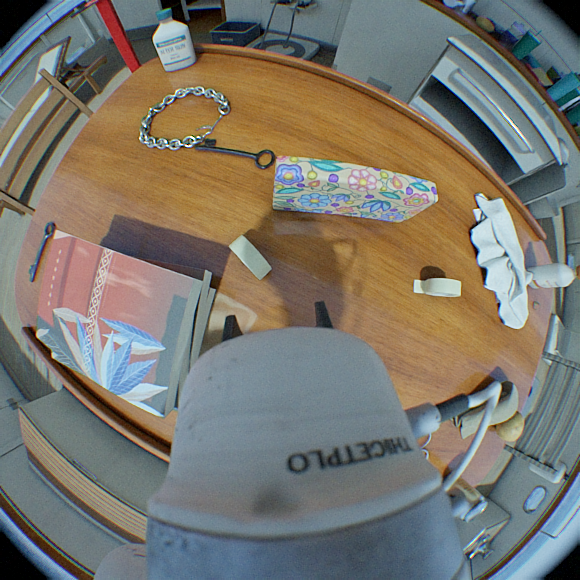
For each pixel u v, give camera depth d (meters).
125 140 0.278
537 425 0.430
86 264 0.168
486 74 0.244
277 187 0.221
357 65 0.847
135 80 0.282
